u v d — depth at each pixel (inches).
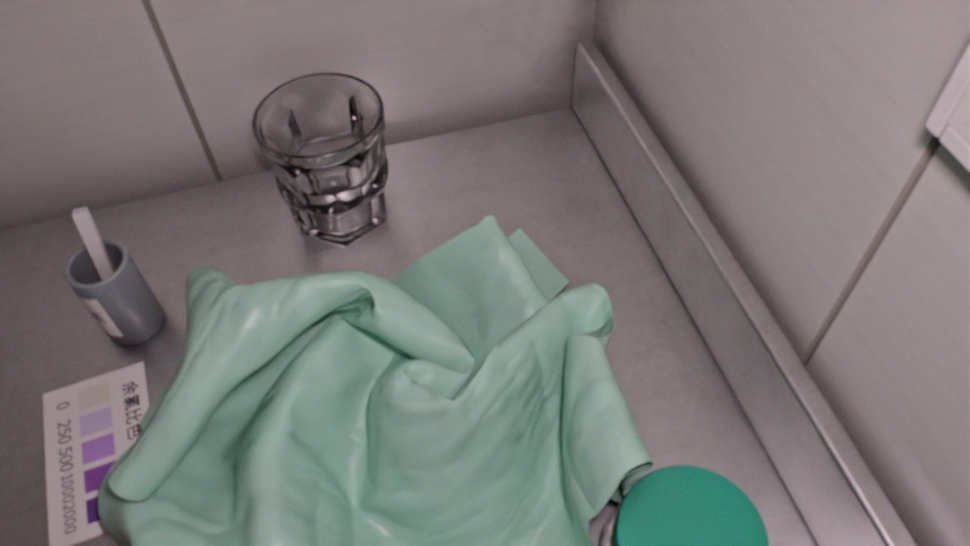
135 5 17.06
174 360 17.37
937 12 9.48
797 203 13.66
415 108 21.80
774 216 14.53
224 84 19.36
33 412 16.55
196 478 14.22
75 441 16.02
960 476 11.05
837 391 13.79
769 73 13.54
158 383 16.98
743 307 15.16
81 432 16.15
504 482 13.76
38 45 17.07
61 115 18.63
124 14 17.14
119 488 12.44
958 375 10.64
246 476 12.59
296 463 13.11
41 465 15.74
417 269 16.35
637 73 19.24
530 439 14.04
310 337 15.24
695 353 17.19
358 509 14.26
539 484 14.49
